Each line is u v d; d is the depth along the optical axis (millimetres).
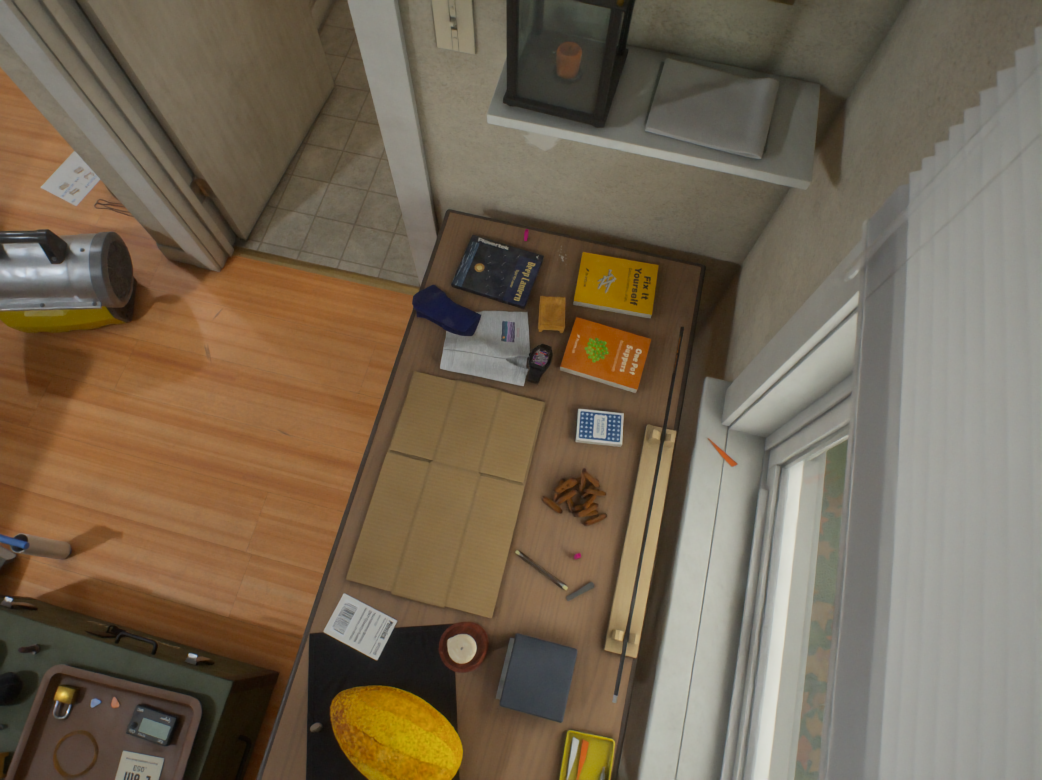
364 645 1176
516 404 1332
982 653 393
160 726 1461
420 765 1039
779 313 1135
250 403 2116
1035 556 359
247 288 2261
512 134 1306
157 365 2160
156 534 1970
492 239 1474
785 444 1193
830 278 882
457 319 1385
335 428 2089
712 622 1168
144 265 2291
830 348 907
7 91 2567
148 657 1531
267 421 2096
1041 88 449
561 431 1320
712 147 970
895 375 576
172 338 2194
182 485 2022
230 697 1517
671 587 1194
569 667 1099
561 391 1350
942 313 524
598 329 1375
